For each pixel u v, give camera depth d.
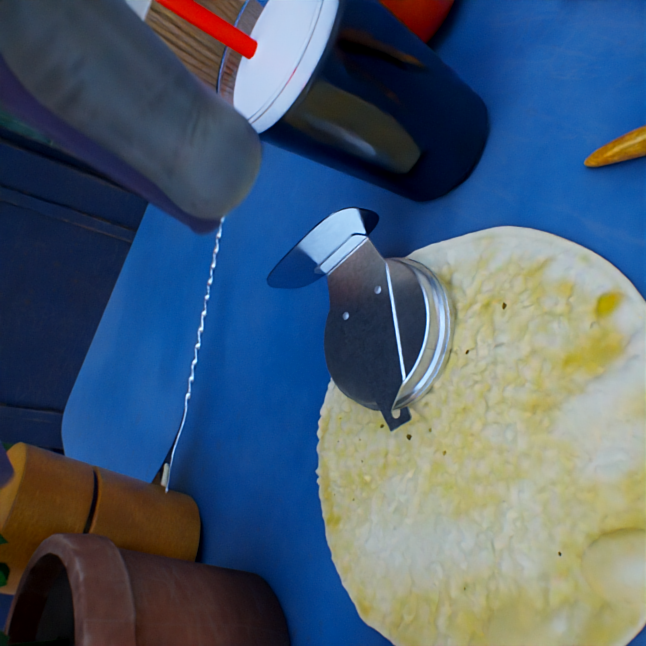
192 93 0.054
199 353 0.426
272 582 0.299
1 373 1.167
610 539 0.174
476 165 0.256
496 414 0.216
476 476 0.217
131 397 0.511
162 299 0.508
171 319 0.482
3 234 1.060
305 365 0.321
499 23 0.266
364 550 0.253
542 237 0.219
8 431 1.226
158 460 0.438
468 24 0.282
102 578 0.229
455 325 0.241
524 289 0.221
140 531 0.332
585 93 0.221
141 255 0.578
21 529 0.293
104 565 0.236
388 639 0.234
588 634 0.171
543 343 0.208
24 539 0.294
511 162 0.241
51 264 1.122
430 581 0.223
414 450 0.243
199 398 0.410
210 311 0.428
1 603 1.374
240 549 0.328
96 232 1.137
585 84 0.222
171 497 0.365
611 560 0.171
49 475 0.313
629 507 0.174
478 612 0.204
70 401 0.651
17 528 0.292
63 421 0.654
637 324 0.184
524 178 0.234
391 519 0.245
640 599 0.162
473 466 0.218
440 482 0.229
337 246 0.267
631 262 0.192
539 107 0.237
